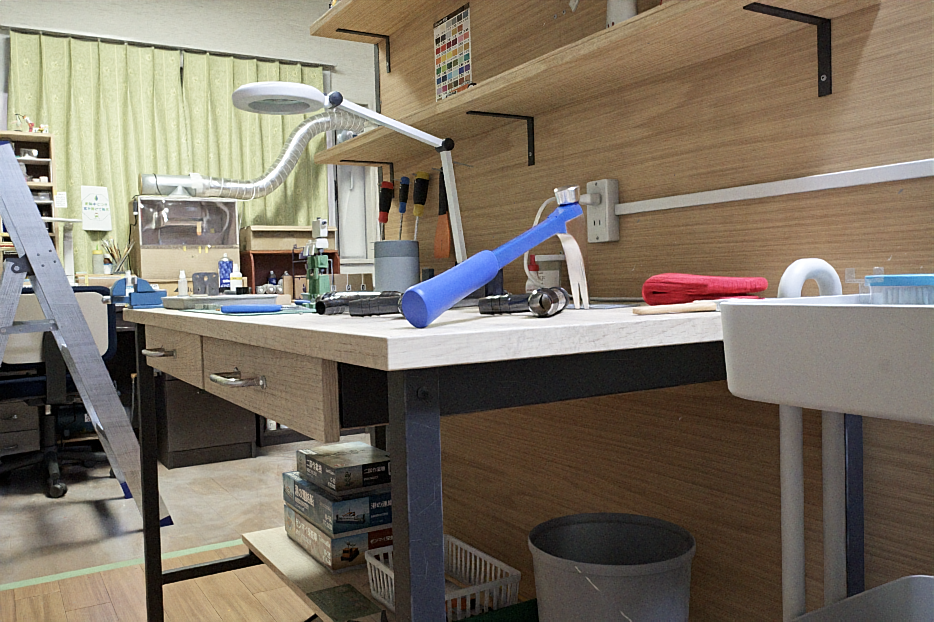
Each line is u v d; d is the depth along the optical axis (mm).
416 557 592
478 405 624
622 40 970
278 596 1942
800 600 705
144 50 3951
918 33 827
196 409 3377
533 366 651
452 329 620
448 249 1632
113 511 2733
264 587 2003
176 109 4033
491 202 1538
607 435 1274
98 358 2437
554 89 1211
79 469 3395
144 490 1663
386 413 752
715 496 1087
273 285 3963
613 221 1223
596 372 685
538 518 1447
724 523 1076
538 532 1024
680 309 770
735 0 839
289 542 1729
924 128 826
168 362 1347
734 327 611
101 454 3202
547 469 1417
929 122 821
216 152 4096
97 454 3197
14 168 2315
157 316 1329
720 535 1082
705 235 1083
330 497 1555
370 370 743
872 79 872
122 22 3953
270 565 1615
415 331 608
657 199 1144
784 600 712
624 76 1145
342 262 4543
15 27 3655
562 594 908
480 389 625
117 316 3214
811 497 959
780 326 574
